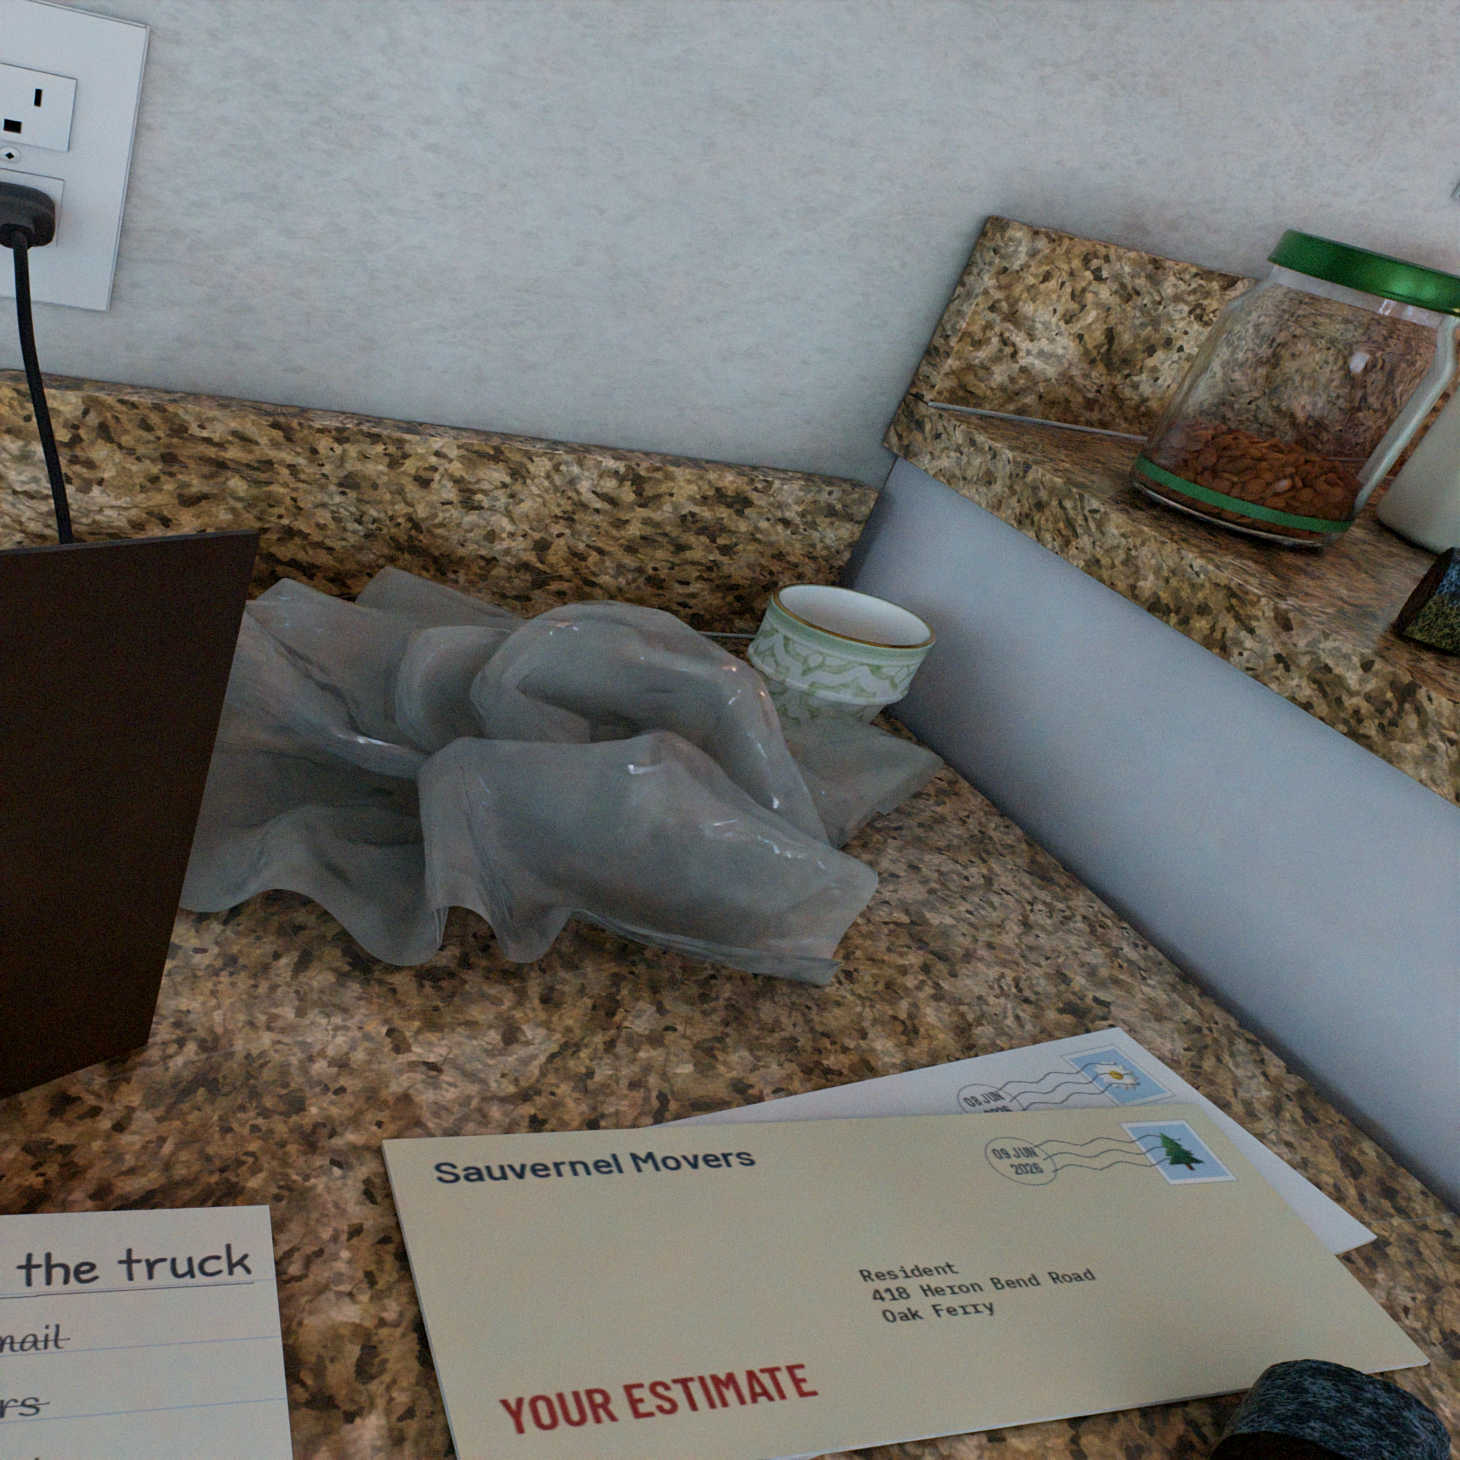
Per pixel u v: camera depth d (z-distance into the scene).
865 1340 0.346
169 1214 0.326
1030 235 0.656
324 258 0.574
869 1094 0.434
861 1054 0.454
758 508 0.700
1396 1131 0.491
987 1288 0.371
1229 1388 0.361
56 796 0.303
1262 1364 0.372
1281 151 0.699
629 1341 0.328
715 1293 0.347
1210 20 0.642
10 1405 0.277
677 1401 0.317
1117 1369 0.358
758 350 0.669
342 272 0.580
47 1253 0.309
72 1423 0.277
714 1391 0.322
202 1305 0.307
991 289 0.667
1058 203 0.675
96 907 0.333
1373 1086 0.499
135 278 0.554
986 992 0.504
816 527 0.720
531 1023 0.427
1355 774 0.509
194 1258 0.317
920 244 0.663
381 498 0.626
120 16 0.498
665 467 0.667
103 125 0.513
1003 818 0.633
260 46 0.518
